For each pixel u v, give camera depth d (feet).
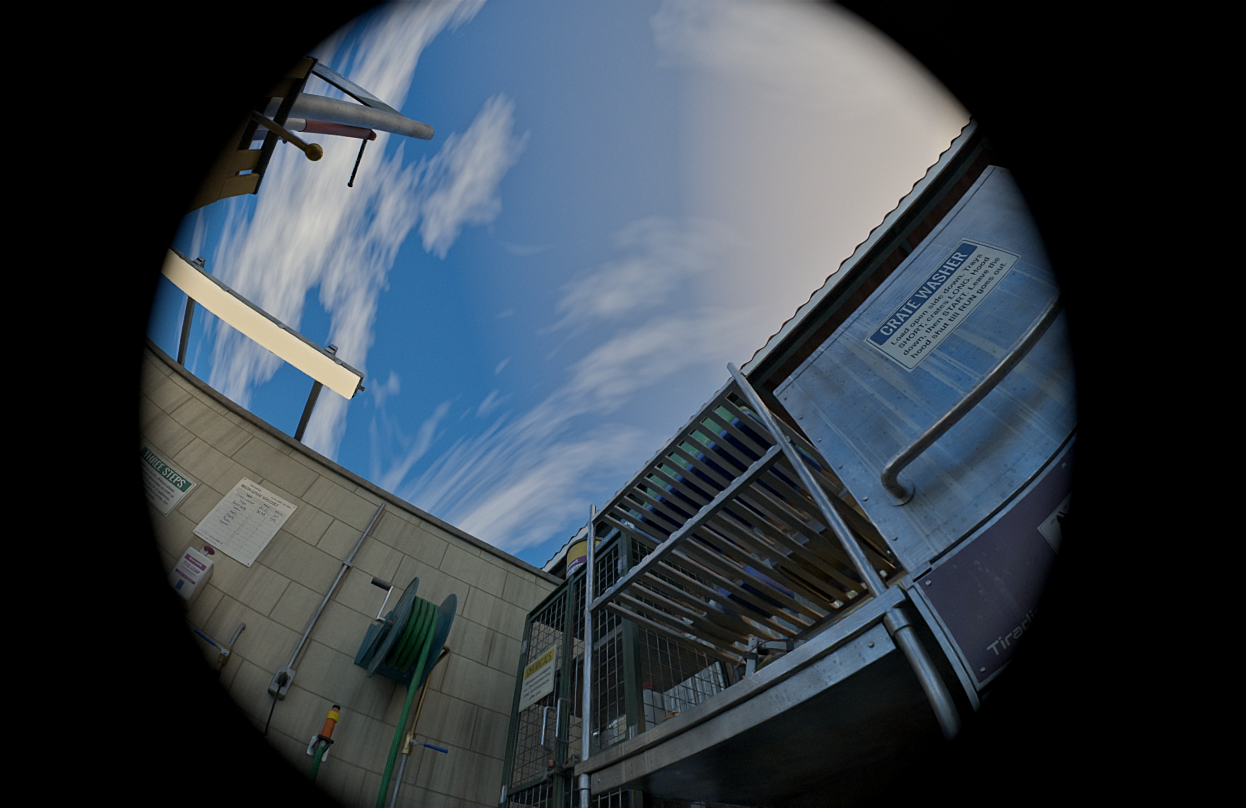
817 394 2.944
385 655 4.580
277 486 6.247
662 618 4.072
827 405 2.803
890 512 2.011
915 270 2.710
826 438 2.654
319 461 7.074
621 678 5.200
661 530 5.305
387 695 5.205
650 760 2.363
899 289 2.760
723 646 4.372
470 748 5.367
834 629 1.909
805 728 2.382
